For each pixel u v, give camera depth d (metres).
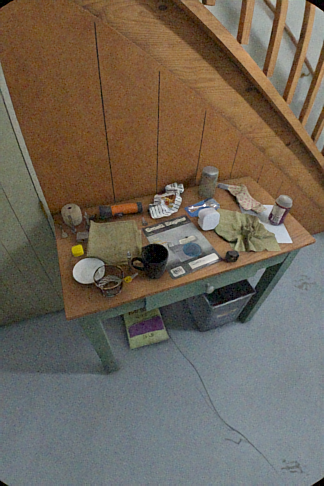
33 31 0.577
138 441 1.121
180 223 1.010
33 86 0.682
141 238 0.949
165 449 1.100
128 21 0.679
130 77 0.765
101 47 0.672
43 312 1.533
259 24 1.592
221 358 1.413
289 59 1.871
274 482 0.978
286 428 1.155
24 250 1.124
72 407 1.212
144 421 1.184
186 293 0.908
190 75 0.870
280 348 1.453
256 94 1.015
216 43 0.808
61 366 1.352
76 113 0.788
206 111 0.947
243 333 1.518
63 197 1.002
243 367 1.378
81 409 1.208
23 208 0.969
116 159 0.965
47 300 1.458
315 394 1.265
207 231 0.988
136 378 1.328
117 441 1.117
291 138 1.274
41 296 1.411
